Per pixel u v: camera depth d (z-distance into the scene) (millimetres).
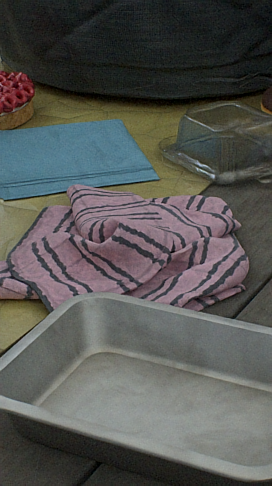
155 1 1169
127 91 1245
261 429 650
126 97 1290
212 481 581
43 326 704
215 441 640
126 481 611
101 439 589
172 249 838
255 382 694
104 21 1195
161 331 723
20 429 644
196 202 940
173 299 787
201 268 816
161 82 1222
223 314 788
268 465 558
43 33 1251
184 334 714
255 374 694
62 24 1225
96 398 688
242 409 670
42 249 845
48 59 1274
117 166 1063
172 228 871
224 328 699
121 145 1121
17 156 1104
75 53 1235
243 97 1272
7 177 1046
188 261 839
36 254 846
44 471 622
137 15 1175
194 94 1231
